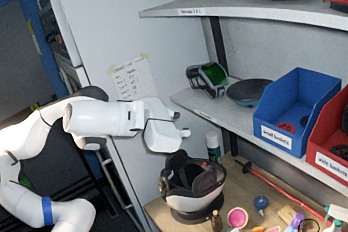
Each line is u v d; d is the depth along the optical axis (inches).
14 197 30.46
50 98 83.07
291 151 20.87
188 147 47.39
